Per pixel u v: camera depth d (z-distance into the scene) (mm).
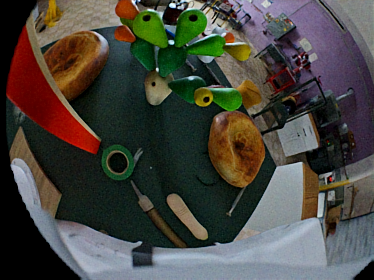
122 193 140
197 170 253
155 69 190
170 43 135
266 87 2999
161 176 201
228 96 163
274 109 1657
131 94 222
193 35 115
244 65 2676
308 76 3025
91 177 112
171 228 157
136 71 246
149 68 180
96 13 748
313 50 2604
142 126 216
